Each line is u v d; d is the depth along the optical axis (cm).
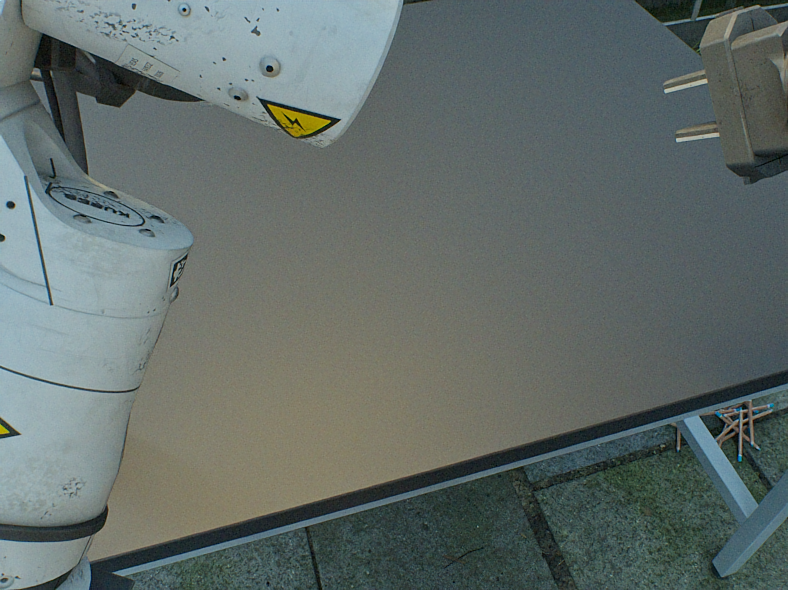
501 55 109.8
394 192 87.0
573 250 78.9
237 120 99.3
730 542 122.8
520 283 75.6
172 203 86.9
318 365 68.8
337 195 86.9
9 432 20.6
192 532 57.3
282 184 88.8
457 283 75.9
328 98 20.3
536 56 109.2
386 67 108.2
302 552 136.6
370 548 136.8
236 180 89.7
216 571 134.4
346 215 84.2
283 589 131.7
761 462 146.7
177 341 71.4
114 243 19.7
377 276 77.0
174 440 63.4
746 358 67.7
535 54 109.7
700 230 80.5
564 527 138.4
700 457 126.7
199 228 83.4
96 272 19.8
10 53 19.2
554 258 78.1
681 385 65.8
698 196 84.7
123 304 20.7
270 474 60.7
